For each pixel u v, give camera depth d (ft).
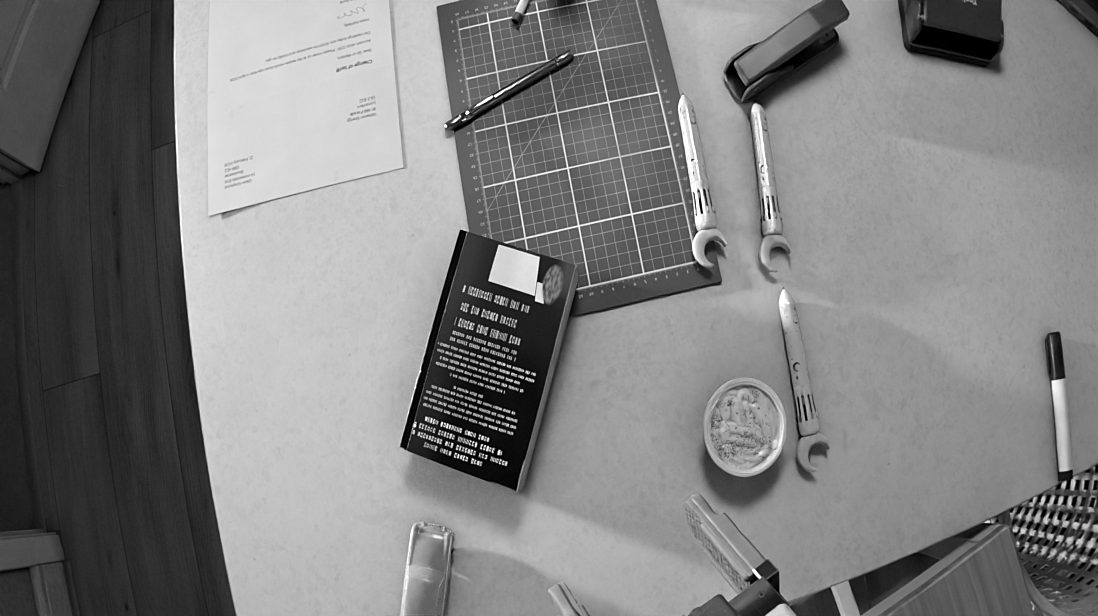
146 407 4.577
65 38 4.719
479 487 2.164
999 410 2.195
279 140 2.318
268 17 2.387
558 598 1.424
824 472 2.170
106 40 4.996
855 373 2.214
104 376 4.605
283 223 2.279
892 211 2.291
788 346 2.186
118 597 4.376
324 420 2.190
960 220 2.289
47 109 4.726
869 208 2.292
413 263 2.260
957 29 2.236
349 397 2.200
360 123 2.325
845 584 4.006
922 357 2.221
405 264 2.260
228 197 2.287
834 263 2.264
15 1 4.018
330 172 2.301
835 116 2.337
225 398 2.197
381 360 2.217
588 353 2.222
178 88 2.353
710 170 2.306
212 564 4.430
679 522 2.150
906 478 2.166
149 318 4.668
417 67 2.355
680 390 2.207
